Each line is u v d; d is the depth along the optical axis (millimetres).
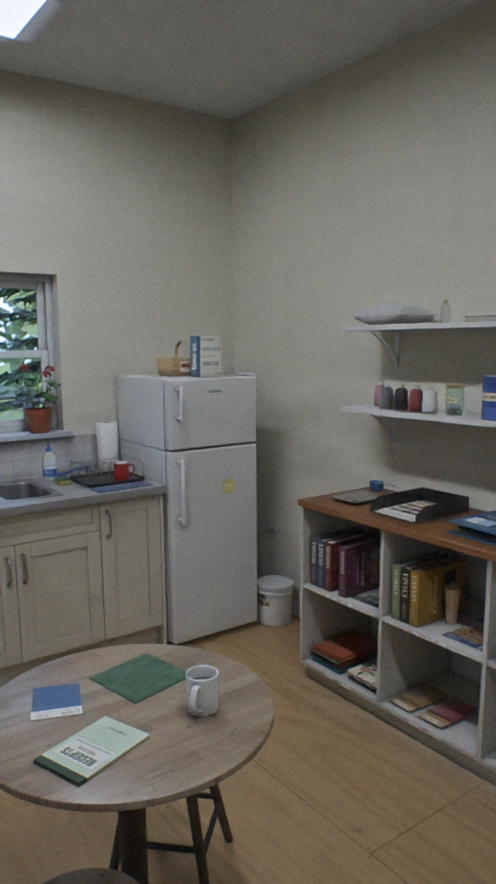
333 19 2849
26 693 1707
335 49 3148
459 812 2324
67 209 3612
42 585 3167
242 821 2293
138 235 3874
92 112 3628
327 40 3052
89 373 3796
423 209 3047
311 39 3042
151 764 1414
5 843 2182
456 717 2713
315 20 2859
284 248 3855
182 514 3454
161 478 3528
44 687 1735
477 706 2833
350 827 2259
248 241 4122
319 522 3237
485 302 2835
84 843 2187
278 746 2732
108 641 3471
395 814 2320
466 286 2903
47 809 2351
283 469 4051
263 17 2830
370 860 2108
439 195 2969
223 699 1678
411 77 3026
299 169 3690
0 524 3017
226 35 2998
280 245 3881
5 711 1621
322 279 3626
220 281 4237
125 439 3834
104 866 2087
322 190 3561
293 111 3684
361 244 3374
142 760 1428
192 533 3566
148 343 3992
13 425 3672
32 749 1466
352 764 2608
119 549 3385
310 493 3870
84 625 3319
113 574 3373
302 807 2362
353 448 3555
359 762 2620
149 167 3863
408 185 3102
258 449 4236
